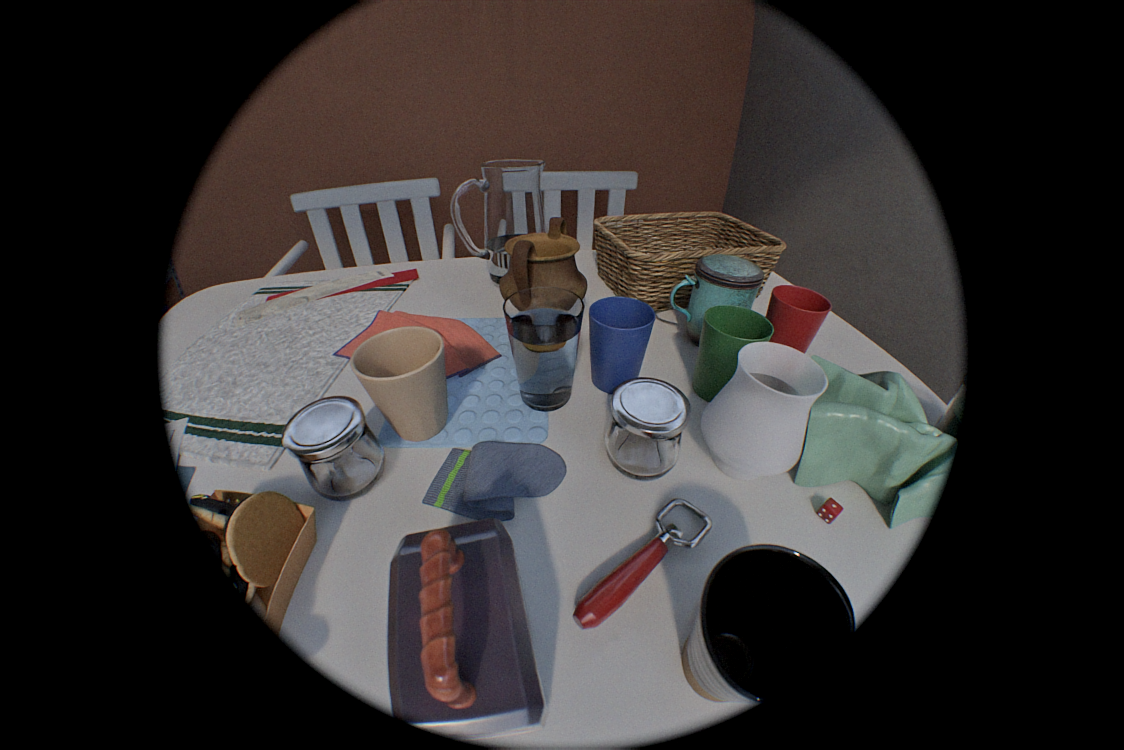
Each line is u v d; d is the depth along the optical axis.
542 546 0.277
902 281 0.786
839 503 0.299
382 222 1.121
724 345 0.358
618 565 0.251
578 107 1.215
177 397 0.394
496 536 0.204
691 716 0.178
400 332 0.351
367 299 0.613
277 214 1.222
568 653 0.215
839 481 0.318
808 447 0.300
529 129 1.232
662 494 0.315
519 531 0.287
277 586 0.204
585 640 0.222
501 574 0.186
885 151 0.757
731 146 1.379
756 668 0.192
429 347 0.355
